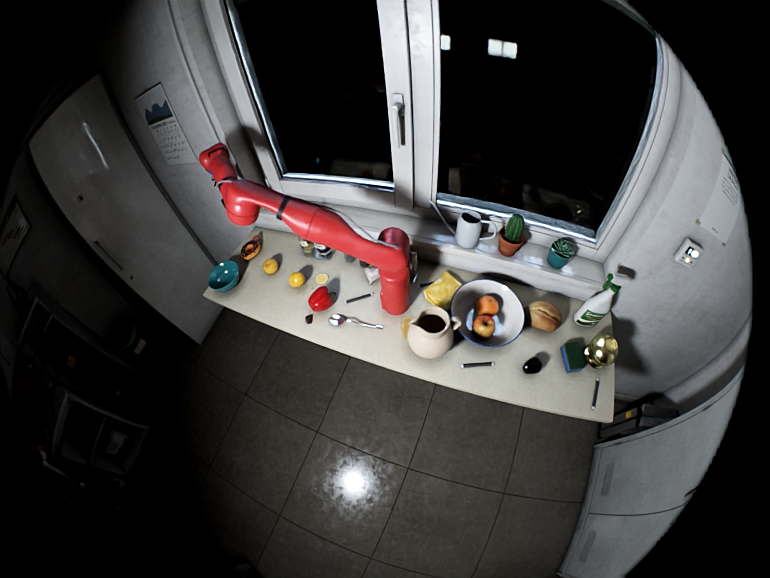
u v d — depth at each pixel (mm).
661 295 653
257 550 1094
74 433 1036
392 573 997
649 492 530
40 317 891
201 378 1815
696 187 337
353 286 1036
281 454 1473
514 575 853
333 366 1793
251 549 1095
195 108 797
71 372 1000
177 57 602
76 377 1084
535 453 1292
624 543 447
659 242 534
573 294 875
